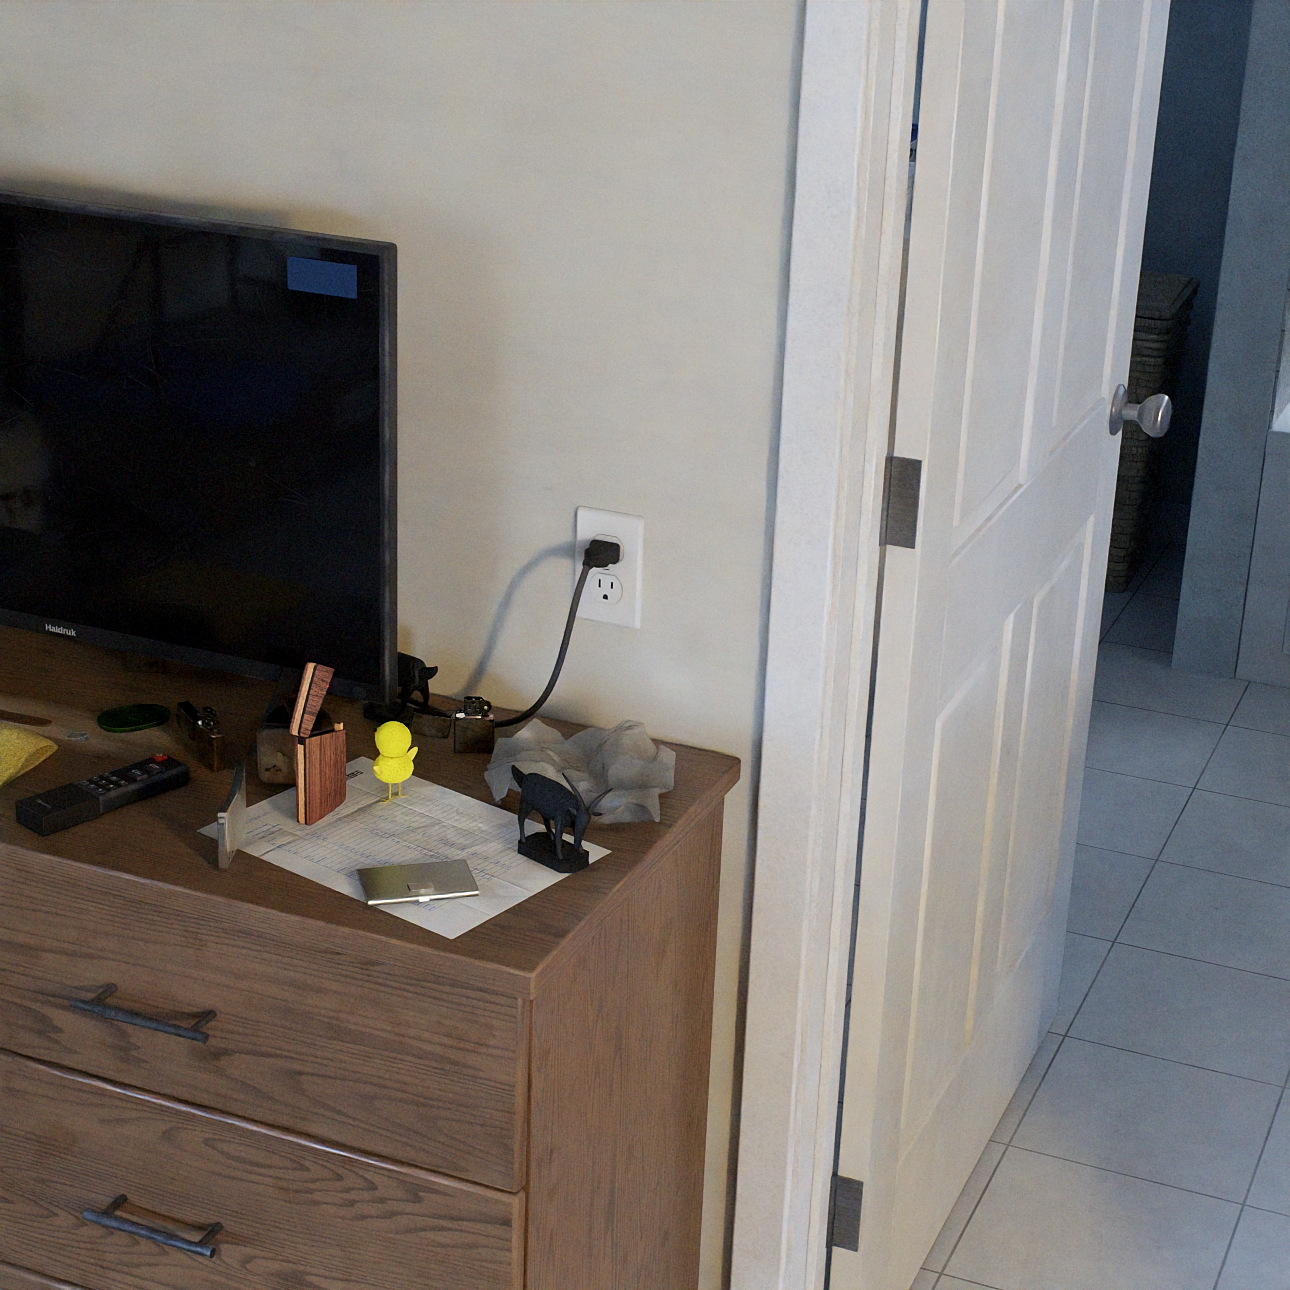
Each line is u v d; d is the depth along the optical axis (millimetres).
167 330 2295
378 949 2019
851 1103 2615
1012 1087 3319
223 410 2300
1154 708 4620
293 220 2383
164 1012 2156
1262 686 4739
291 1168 2158
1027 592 2857
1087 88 2713
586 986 2127
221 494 2332
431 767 2319
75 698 2437
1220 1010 3592
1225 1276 3000
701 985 2425
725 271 2227
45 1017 2213
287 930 2050
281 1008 2102
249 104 2360
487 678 2469
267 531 2326
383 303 2198
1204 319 5327
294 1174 2159
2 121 2475
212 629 2389
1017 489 2738
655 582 2359
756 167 2183
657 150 2214
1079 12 2592
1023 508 2761
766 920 2419
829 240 2164
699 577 2339
